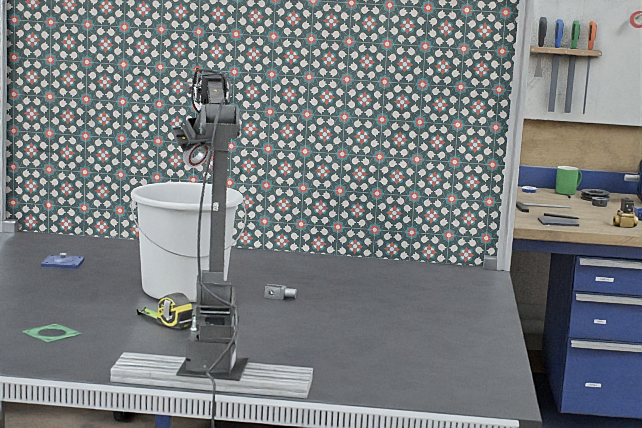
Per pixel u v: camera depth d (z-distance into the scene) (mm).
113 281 3565
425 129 3902
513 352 3146
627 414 4267
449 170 3921
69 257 3721
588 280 4182
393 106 3896
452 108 3881
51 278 3559
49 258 3729
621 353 4225
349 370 2945
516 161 3857
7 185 4056
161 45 3921
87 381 2777
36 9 3933
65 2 3920
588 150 4815
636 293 4180
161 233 3346
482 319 3408
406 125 3904
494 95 3862
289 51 3890
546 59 4722
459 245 3966
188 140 3349
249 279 3667
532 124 4809
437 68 3861
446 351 3123
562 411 4280
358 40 3865
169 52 3923
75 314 3246
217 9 3883
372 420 2703
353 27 3858
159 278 3386
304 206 3984
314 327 3253
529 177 4822
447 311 3463
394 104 3895
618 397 4257
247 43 3896
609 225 4237
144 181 4014
